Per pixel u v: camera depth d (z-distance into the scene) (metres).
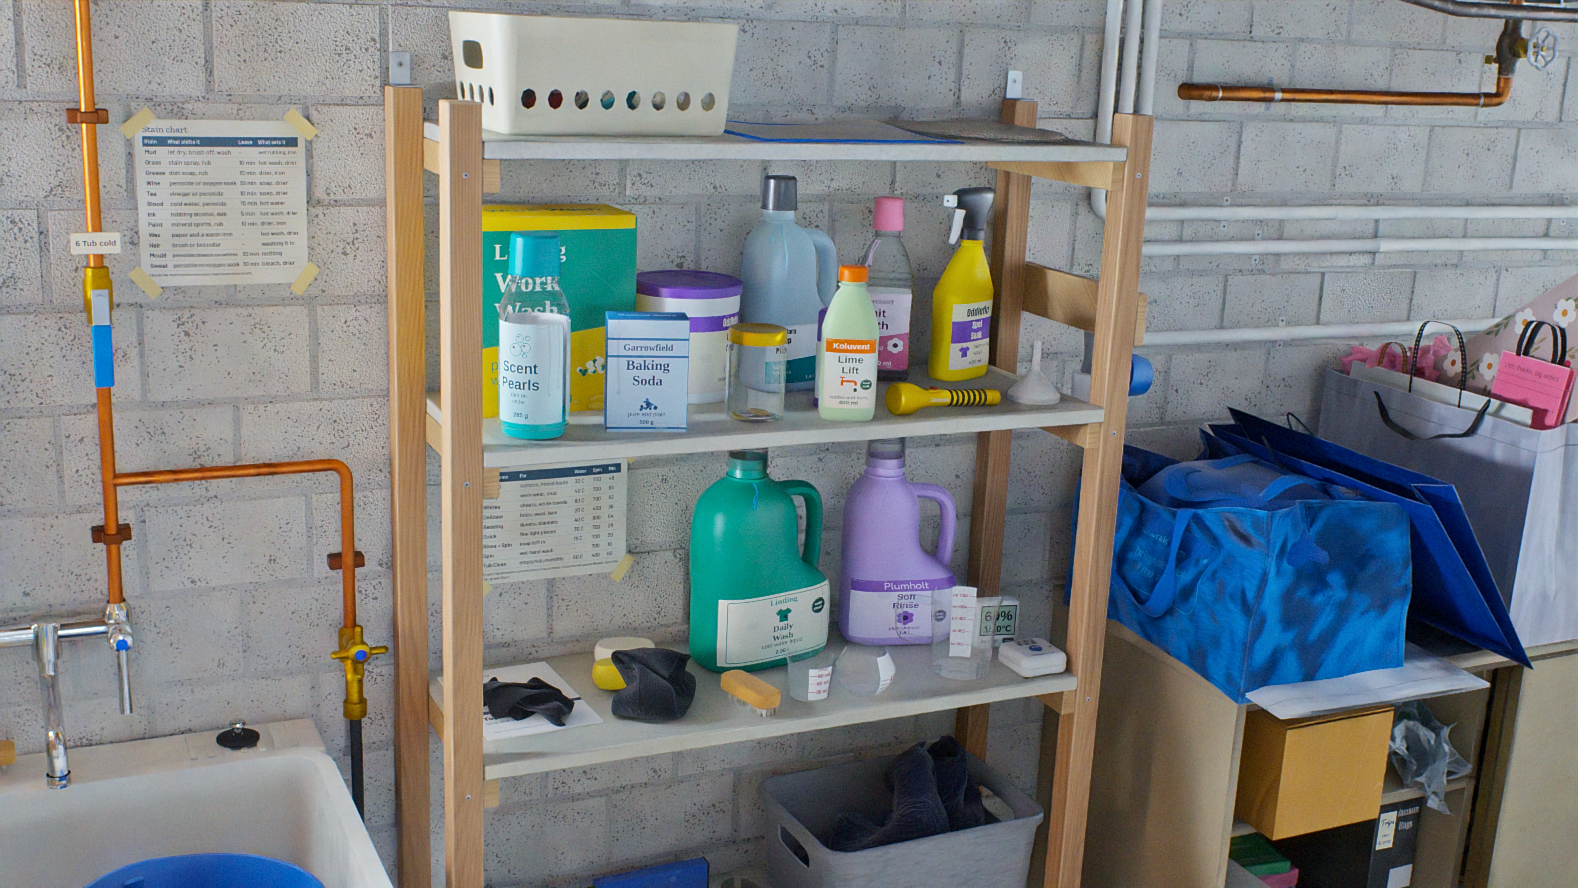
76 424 1.963
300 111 1.985
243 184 1.972
